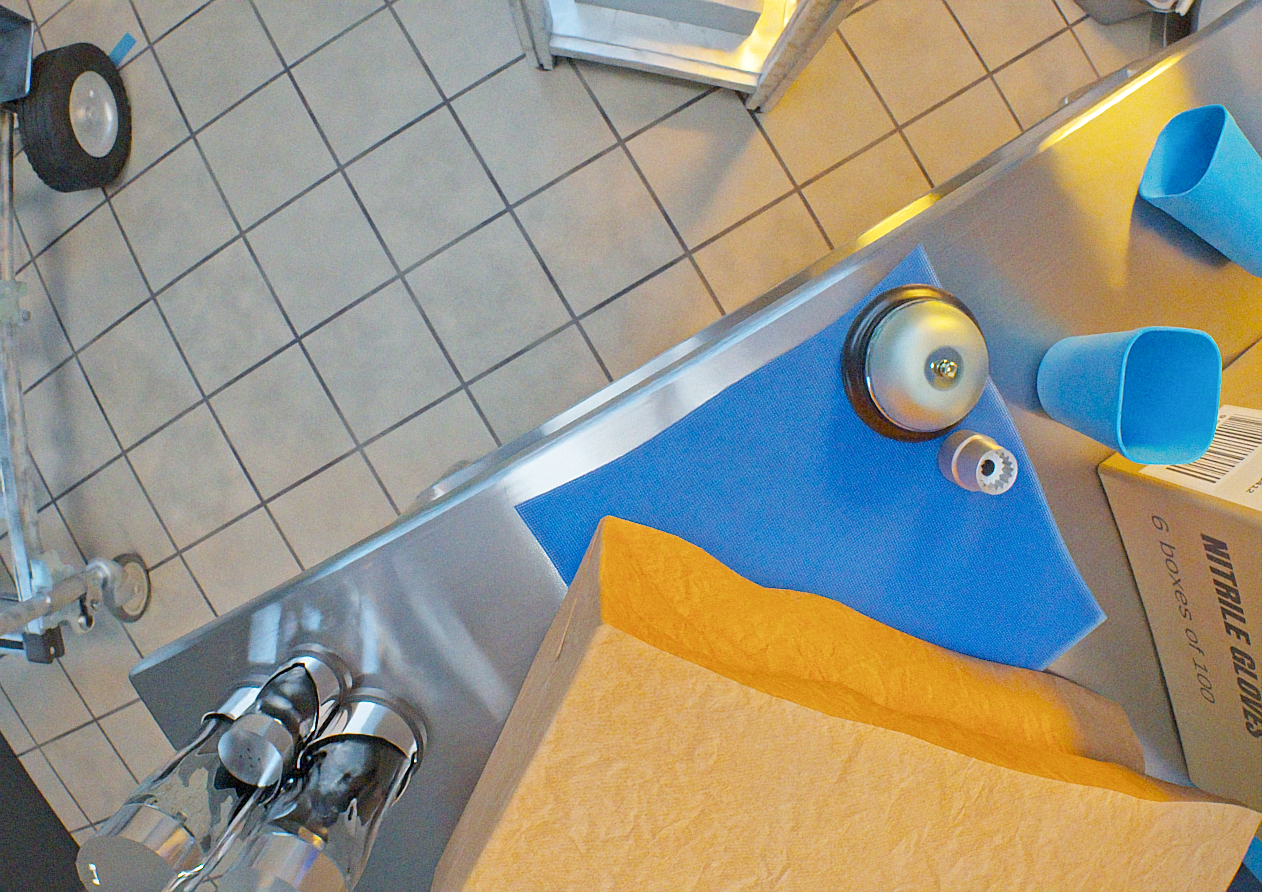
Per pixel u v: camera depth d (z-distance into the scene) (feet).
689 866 0.911
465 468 3.567
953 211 1.381
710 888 0.911
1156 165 1.345
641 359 4.296
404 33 4.362
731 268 4.262
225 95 4.430
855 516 1.395
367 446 4.392
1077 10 4.111
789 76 3.490
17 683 4.578
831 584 1.398
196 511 4.463
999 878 0.858
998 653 1.375
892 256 1.389
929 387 1.251
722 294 4.266
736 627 1.219
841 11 2.638
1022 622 1.372
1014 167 1.373
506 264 4.336
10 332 3.695
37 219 4.520
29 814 4.353
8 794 4.298
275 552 4.434
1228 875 0.826
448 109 4.350
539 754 0.907
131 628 4.505
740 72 3.797
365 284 4.384
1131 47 4.088
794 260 4.241
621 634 0.898
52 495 4.533
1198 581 1.102
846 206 4.220
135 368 4.480
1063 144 1.365
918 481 1.386
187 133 4.447
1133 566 1.341
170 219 4.457
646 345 4.294
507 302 4.337
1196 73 1.340
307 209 4.402
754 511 1.406
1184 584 1.155
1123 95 1.355
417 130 4.360
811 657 1.185
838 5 2.600
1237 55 1.331
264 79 4.414
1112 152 1.357
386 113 4.370
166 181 4.457
